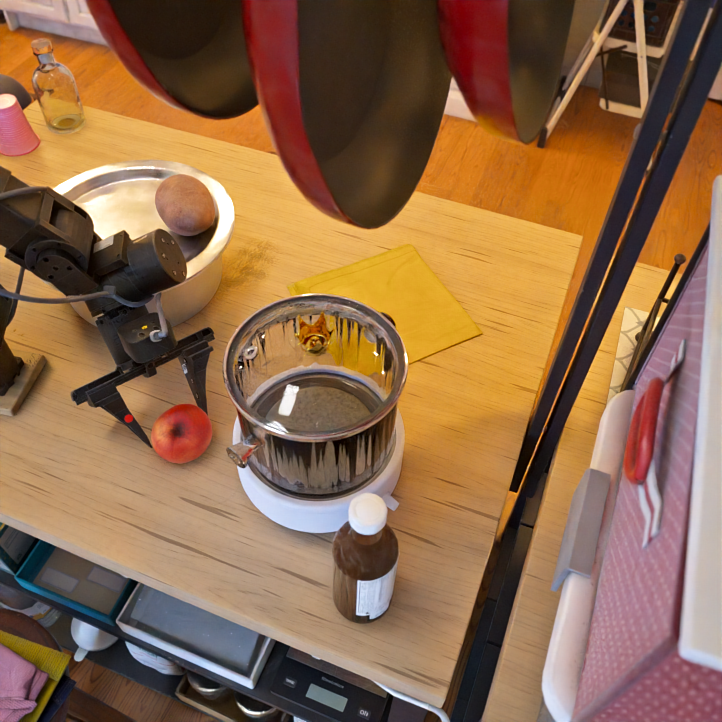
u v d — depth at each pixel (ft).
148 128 4.031
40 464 2.681
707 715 1.282
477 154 8.862
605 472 2.063
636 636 1.333
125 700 4.894
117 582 3.855
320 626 2.333
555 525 2.574
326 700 3.477
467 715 3.500
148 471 2.674
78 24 9.891
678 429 1.526
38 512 2.559
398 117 2.111
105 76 9.813
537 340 3.115
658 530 1.397
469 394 2.927
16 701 2.859
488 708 2.192
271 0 1.207
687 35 1.545
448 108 9.323
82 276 2.365
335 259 3.400
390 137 2.088
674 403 1.647
